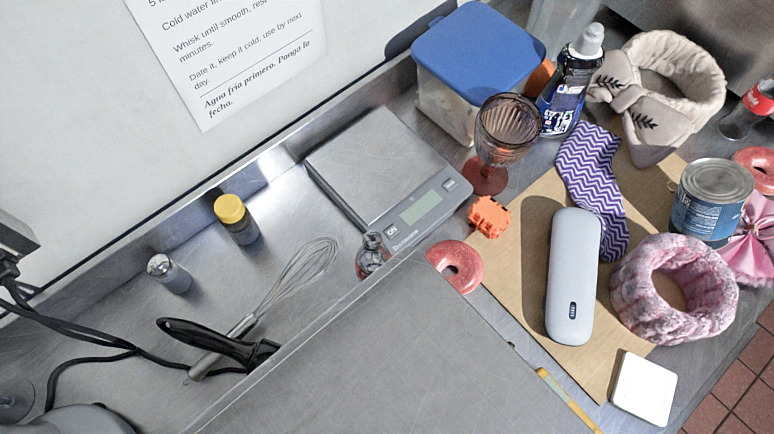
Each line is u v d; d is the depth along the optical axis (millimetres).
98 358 676
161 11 493
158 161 638
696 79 857
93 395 662
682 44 846
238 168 725
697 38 863
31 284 637
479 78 721
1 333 626
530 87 844
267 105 707
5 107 457
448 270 745
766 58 796
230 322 707
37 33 431
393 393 458
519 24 967
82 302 693
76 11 440
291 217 780
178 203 699
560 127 823
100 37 471
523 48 748
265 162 758
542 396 458
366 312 490
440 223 769
